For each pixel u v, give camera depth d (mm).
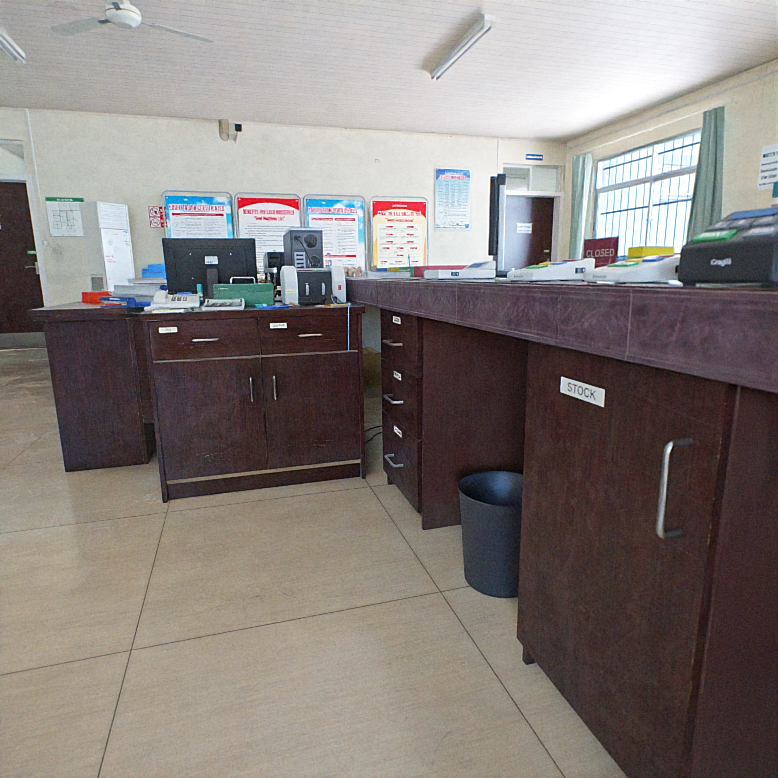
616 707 891
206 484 2181
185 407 2069
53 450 2787
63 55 4865
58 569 1649
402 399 1925
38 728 1068
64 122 6468
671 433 735
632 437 809
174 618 1406
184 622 1389
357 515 1989
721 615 722
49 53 4817
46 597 1506
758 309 559
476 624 1365
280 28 4391
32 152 6427
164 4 3977
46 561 1697
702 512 695
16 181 6555
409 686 1163
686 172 6364
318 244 2730
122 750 1016
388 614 1410
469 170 7977
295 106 6435
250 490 2234
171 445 2082
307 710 1103
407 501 2105
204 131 6911
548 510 1048
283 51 4844
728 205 5762
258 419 2158
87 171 6635
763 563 725
